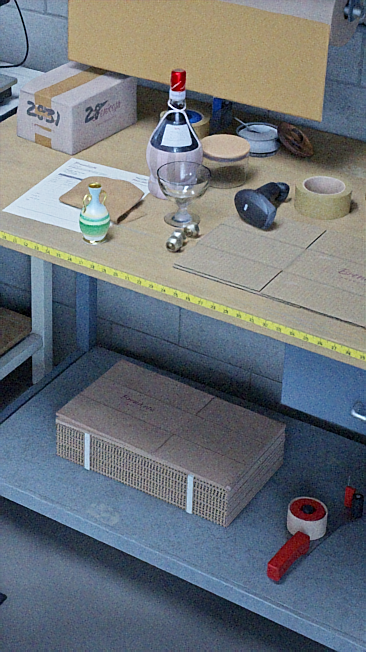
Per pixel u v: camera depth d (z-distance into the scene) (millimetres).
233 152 2920
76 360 3716
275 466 3286
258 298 2567
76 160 3073
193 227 2753
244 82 2963
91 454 3287
